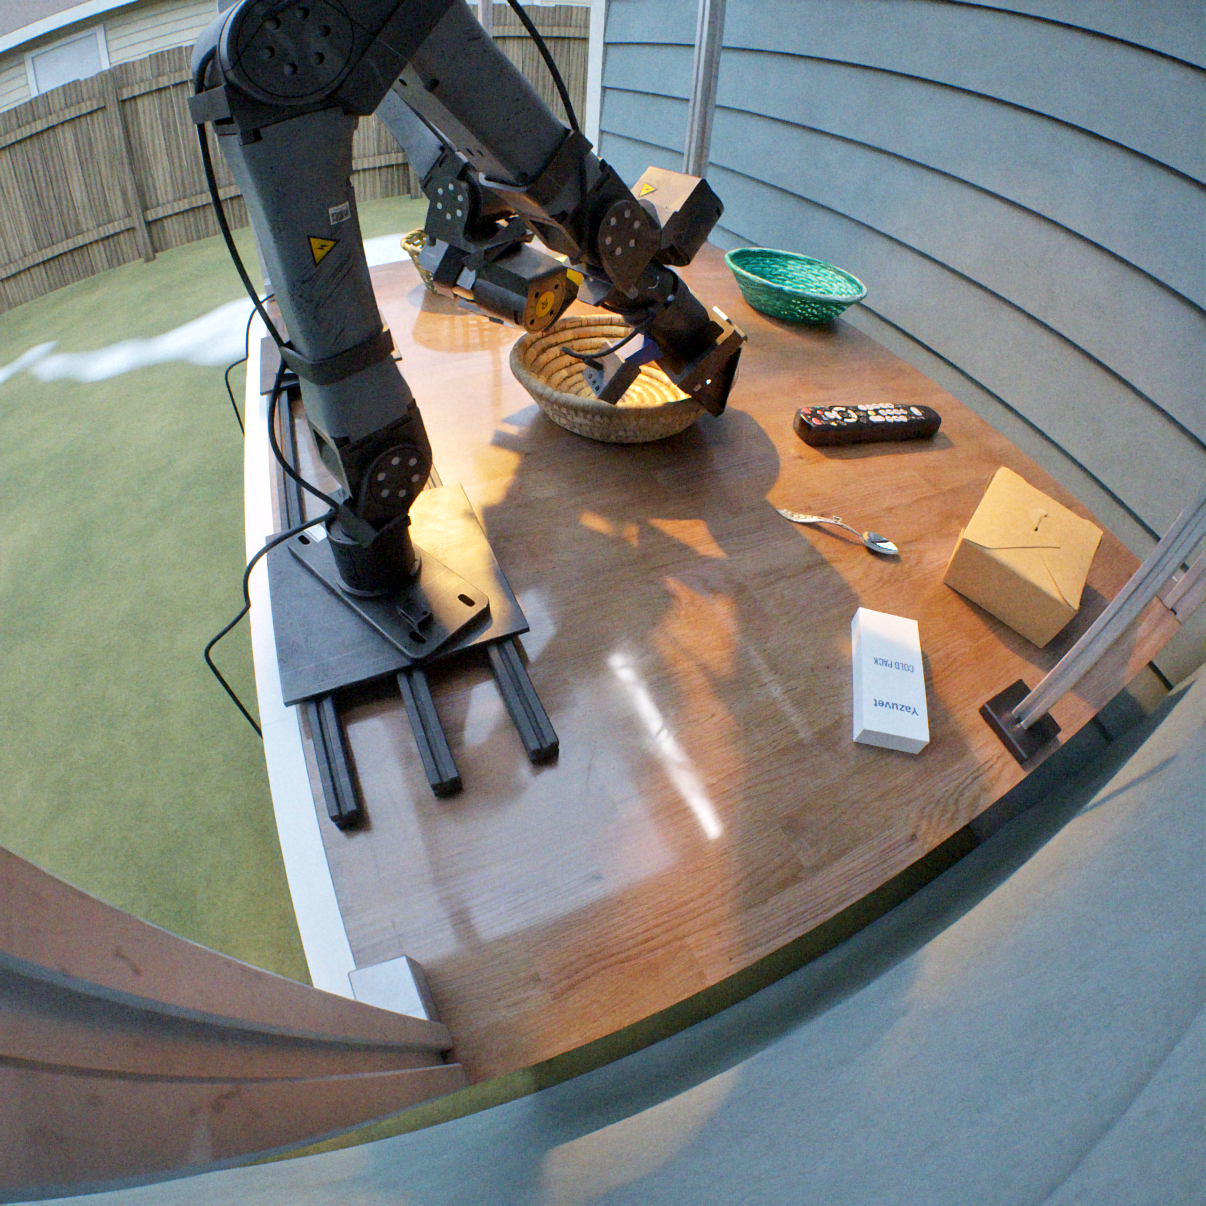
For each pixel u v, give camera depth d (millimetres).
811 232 1137
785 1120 154
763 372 788
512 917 341
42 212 3135
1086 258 629
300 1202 282
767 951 329
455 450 638
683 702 446
